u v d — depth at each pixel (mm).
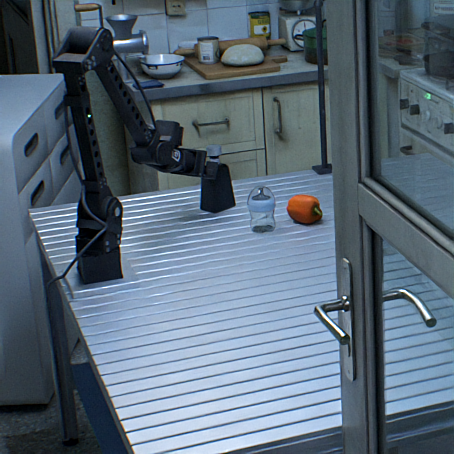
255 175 4337
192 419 2277
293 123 4342
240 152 4284
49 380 3814
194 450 2173
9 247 3578
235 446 2185
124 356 2522
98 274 2837
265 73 4258
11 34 5043
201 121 4188
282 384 2405
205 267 2968
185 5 4528
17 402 3754
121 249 3082
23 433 3650
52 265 2998
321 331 2632
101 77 2827
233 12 4618
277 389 2384
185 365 2482
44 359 3762
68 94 2713
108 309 2741
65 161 4123
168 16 4513
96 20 4401
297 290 2834
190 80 4169
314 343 2577
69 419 3564
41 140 3815
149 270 2952
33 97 3895
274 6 4682
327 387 2392
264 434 2224
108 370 2464
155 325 2661
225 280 2892
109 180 4608
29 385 3732
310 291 2829
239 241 3133
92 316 2716
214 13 4586
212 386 2398
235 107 4227
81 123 2741
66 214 3326
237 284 2869
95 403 3338
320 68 3554
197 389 2386
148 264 2996
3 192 3521
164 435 2223
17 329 3667
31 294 3639
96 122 4519
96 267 2830
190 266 2975
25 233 3595
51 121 3949
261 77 4209
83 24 4385
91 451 3552
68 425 3568
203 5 4558
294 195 3463
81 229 2858
